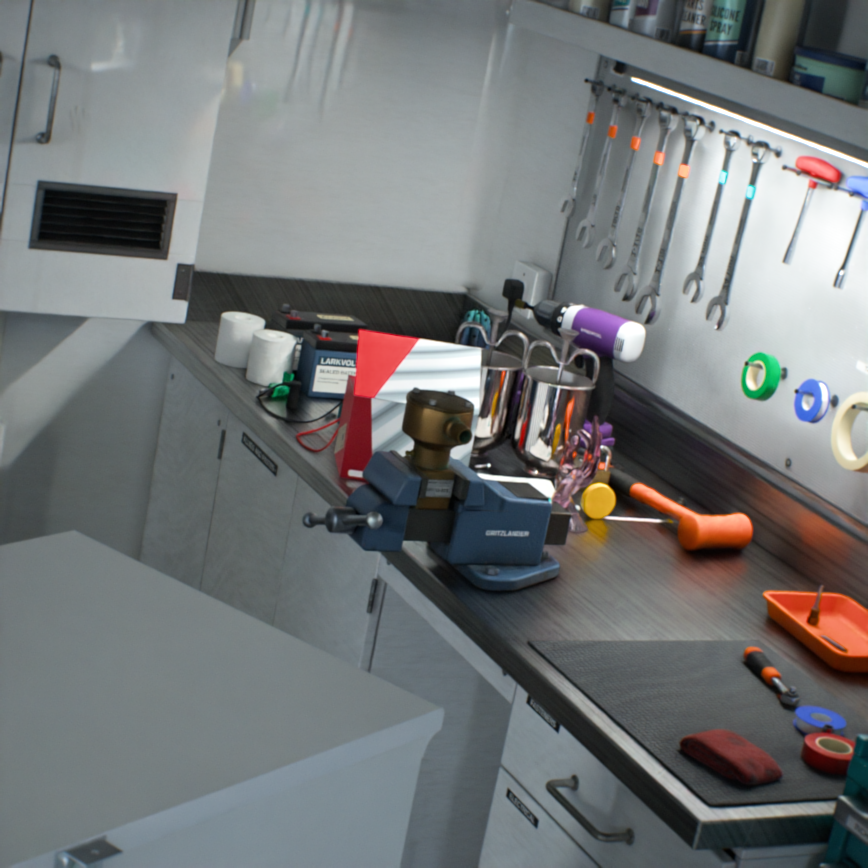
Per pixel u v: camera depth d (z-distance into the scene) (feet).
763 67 9.218
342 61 11.966
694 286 10.479
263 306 12.200
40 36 10.220
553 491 10.075
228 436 11.198
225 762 4.276
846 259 9.203
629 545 9.514
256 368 10.955
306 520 8.728
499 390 10.250
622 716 7.518
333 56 11.933
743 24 9.694
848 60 8.852
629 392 11.109
